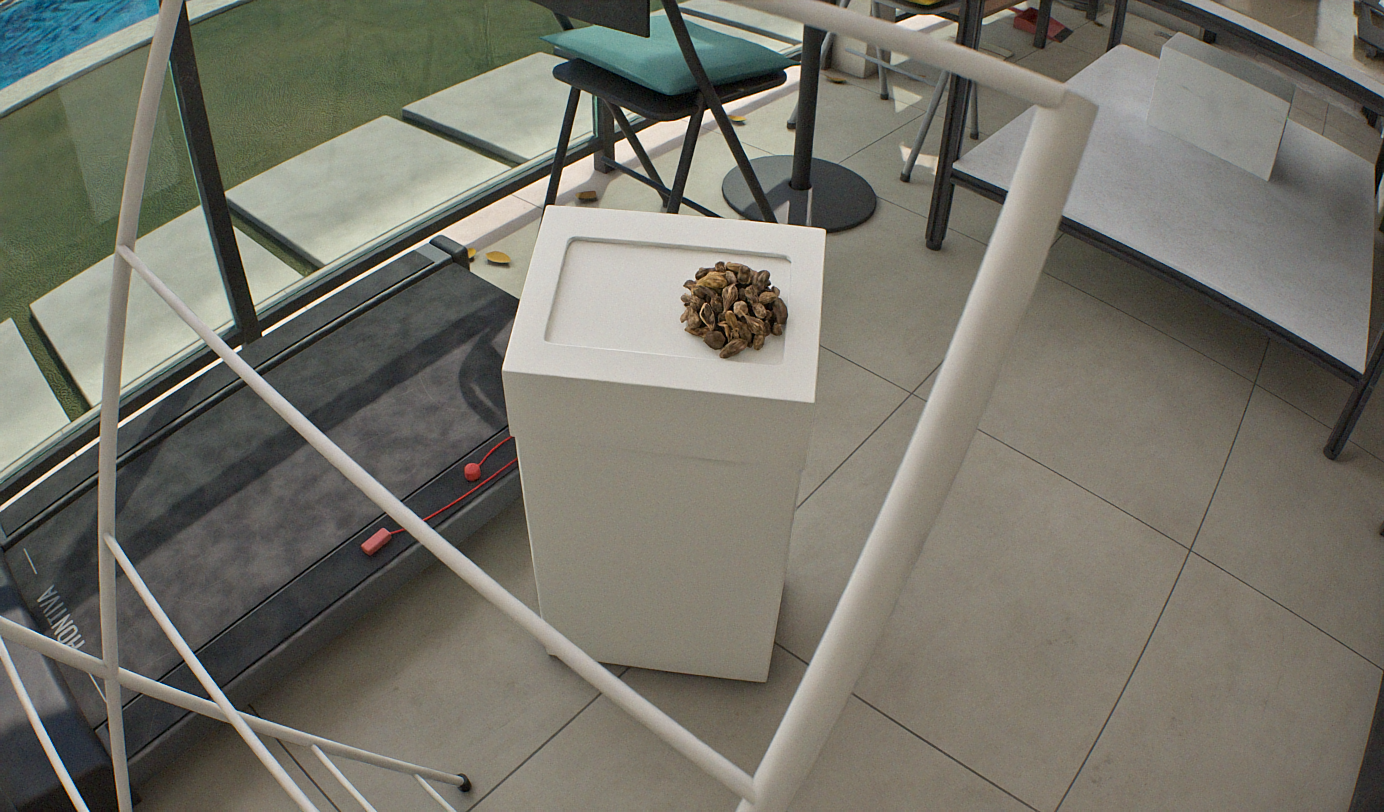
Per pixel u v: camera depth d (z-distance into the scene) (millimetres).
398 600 1359
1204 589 1361
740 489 1016
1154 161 2016
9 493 1373
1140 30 3636
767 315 953
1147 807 1086
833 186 2243
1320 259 1737
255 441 1436
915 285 1971
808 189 2268
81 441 1472
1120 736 1175
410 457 1415
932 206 2014
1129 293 1987
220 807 1083
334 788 1124
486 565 1413
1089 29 3524
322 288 1797
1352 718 1142
